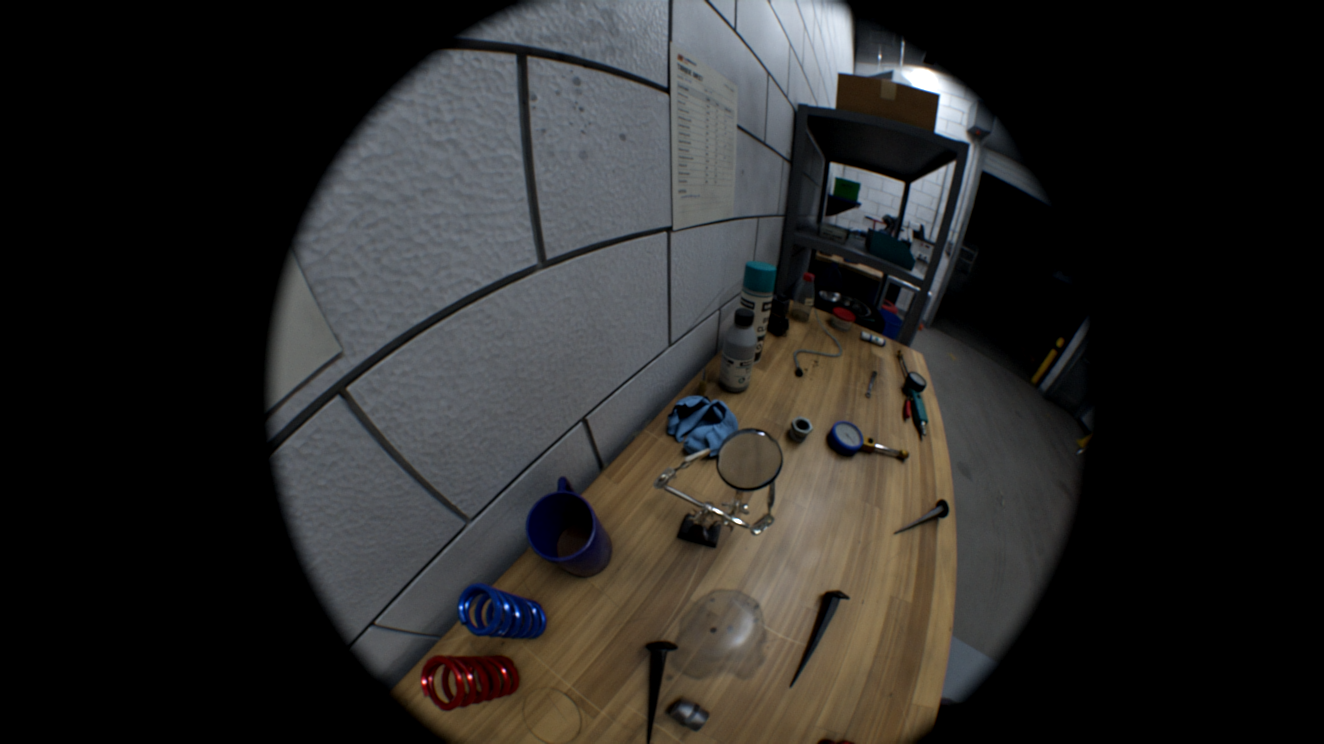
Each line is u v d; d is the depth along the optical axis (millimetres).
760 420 478
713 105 263
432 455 166
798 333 724
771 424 471
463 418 189
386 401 120
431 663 92
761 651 207
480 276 160
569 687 166
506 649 184
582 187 198
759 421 477
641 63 149
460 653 160
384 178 64
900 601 216
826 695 151
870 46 1107
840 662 178
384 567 120
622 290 312
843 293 1160
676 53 163
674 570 289
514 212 159
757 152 439
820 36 415
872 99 375
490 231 150
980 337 3295
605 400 374
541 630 208
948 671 171
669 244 352
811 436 449
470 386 187
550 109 126
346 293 74
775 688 169
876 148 647
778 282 938
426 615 161
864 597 235
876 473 380
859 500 347
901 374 599
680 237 362
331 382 77
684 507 357
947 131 1324
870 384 554
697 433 408
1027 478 1033
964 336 3150
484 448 218
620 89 157
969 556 802
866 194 2649
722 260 508
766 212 616
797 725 129
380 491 121
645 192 265
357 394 97
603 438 397
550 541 277
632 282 321
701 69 204
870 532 304
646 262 326
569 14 70
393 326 112
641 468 403
